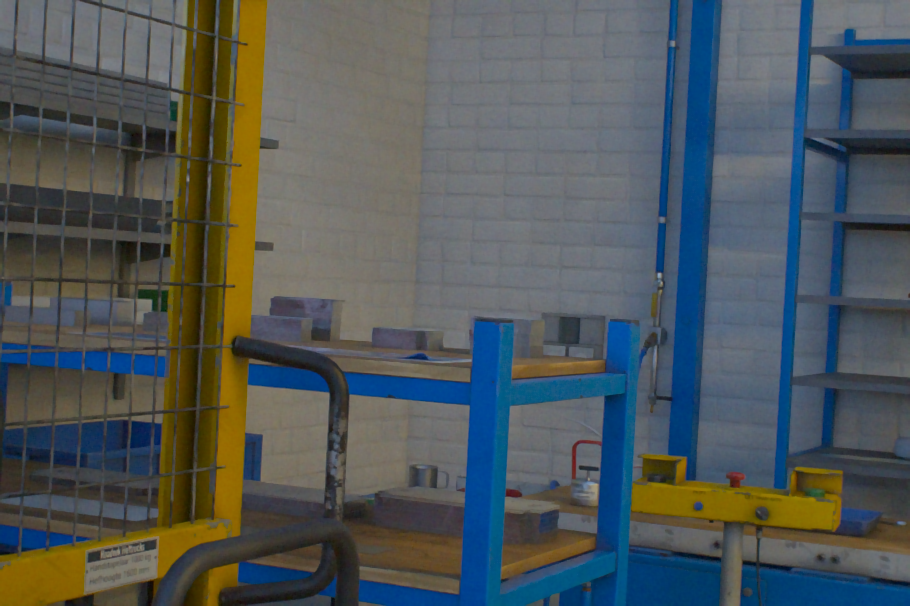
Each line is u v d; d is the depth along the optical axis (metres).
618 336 2.419
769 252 4.910
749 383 4.931
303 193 4.812
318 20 4.828
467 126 5.386
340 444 1.881
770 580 3.591
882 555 3.523
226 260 1.832
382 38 5.177
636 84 5.113
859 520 3.628
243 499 2.534
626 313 5.118
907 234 4.722
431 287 5.440
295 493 2.555
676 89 5.050
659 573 3.704
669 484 3.306
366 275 5.168
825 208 4.831
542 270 5.252
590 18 5.186
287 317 2.517
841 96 4.770
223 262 1.859
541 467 5.246
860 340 4.780
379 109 5.184
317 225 4.889
